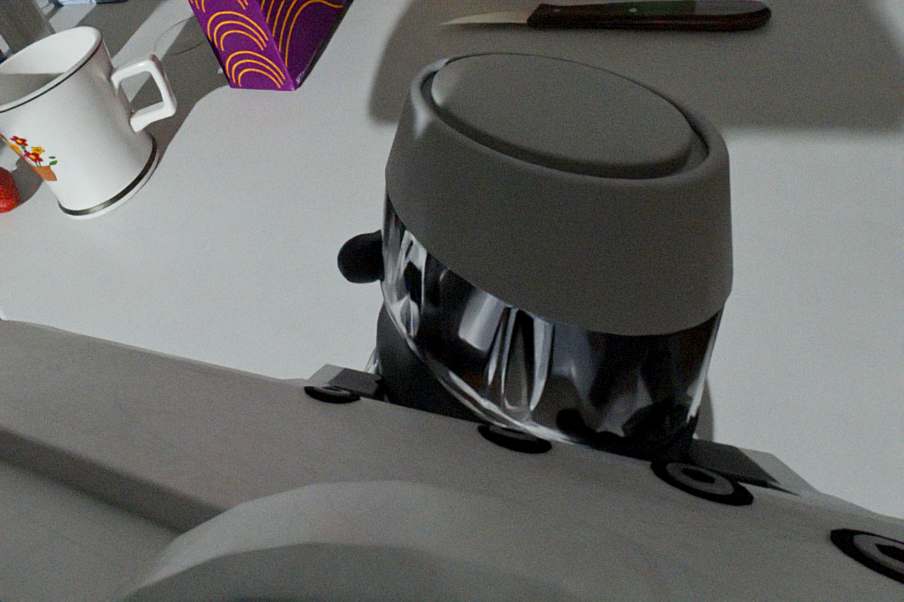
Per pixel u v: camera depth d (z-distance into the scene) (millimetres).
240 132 315
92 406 59
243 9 307
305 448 52
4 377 67
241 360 189
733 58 231
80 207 289
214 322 206
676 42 253
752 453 78
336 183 249
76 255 269
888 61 203
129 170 295
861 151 177
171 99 294
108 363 74
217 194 273
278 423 57
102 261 259
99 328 223
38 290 257
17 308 251
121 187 292
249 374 74
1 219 323
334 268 209
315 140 283
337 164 261
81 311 235
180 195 282
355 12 402
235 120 328
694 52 243
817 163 178
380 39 353
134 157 299
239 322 202
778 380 134
